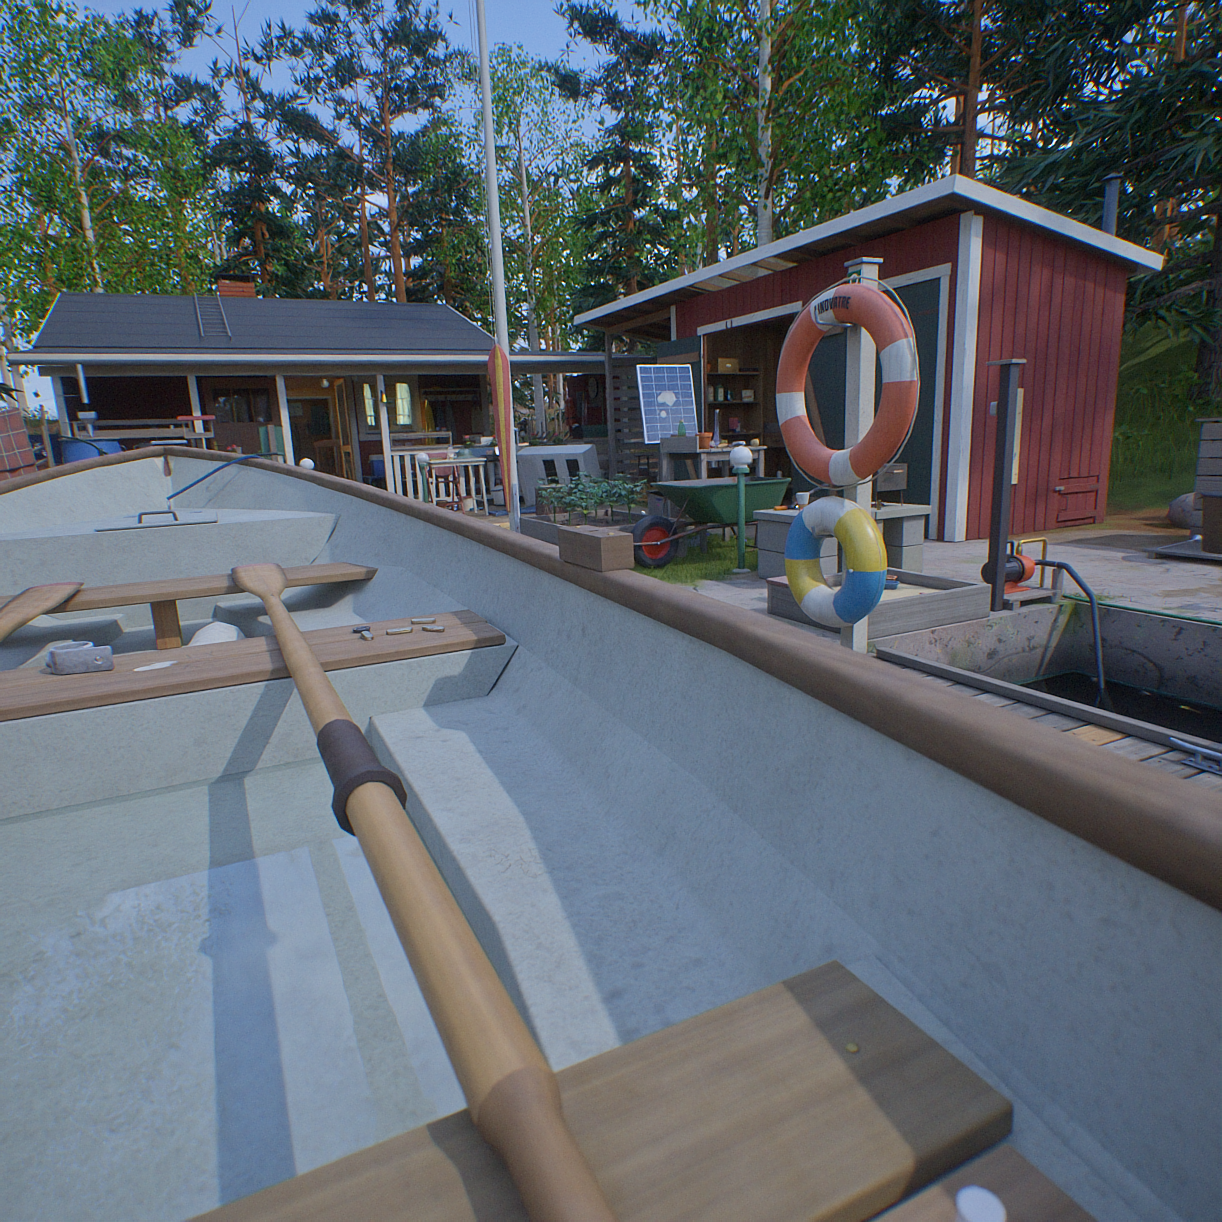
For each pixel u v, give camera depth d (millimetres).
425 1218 371
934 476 6361
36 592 2011
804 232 6868
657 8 12428
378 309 15821
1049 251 6190
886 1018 483
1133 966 409
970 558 5540
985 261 5911
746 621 808
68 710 1205
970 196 5559
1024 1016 461
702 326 8976
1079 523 6947
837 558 4707
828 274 7148
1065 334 6433
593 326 11350
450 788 1092
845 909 619
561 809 1016
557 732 1202
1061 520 6835
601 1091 438
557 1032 635
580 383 14040
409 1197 381
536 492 8714
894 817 591
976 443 6214
